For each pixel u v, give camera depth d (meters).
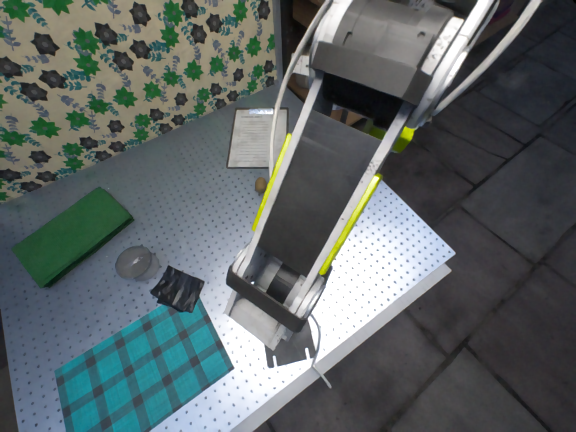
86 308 0.660
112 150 0.869
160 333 0.628
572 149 1.771
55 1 0.548
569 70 2.135
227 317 0.642
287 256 0.193
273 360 0.597
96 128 0.787
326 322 0.632
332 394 1.174
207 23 0.737
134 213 0.783
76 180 0.843
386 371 1.210
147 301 0.664
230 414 0.554
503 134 1.848
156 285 0.671
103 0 0.588
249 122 0.938
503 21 2.081
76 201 0.807
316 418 1.136
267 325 0.227
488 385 1.181
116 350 0.614
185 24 0.709
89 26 0.608
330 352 0.605
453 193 1.640
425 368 1.212
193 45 0.760
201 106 0.929
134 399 0.570
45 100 0.668
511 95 2.022
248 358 0.600
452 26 0.115
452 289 1.372
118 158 0.882
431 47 0.115
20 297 0.677
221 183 0.825
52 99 0.674
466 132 1.867
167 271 0.685
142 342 0.620
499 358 1.226
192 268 0.701
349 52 0.124
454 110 1.971
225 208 0.783
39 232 0.730
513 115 1.927
